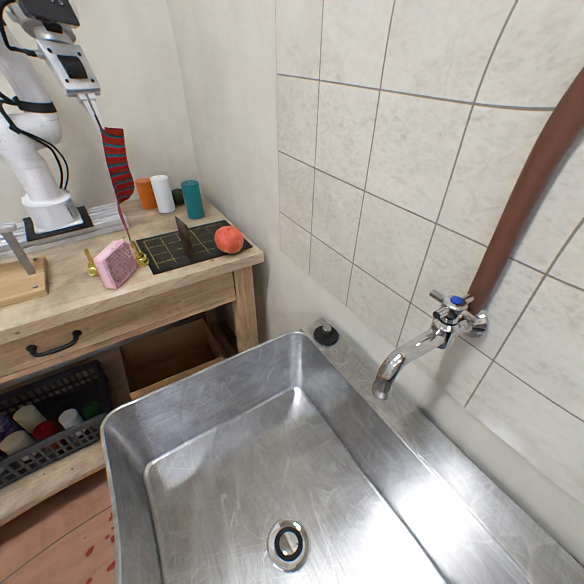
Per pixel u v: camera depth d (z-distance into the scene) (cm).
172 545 60.4
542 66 31.7
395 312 59.6
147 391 122.2
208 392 71.4
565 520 46.5
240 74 80.5
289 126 69.0
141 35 105.8
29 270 83.9
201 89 104.9
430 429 57.4
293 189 75.9
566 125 29.0
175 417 69.8
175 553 59.5
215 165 117.2
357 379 65.7
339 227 65.5
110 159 79.6
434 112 41.1
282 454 73.6
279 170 78.5
